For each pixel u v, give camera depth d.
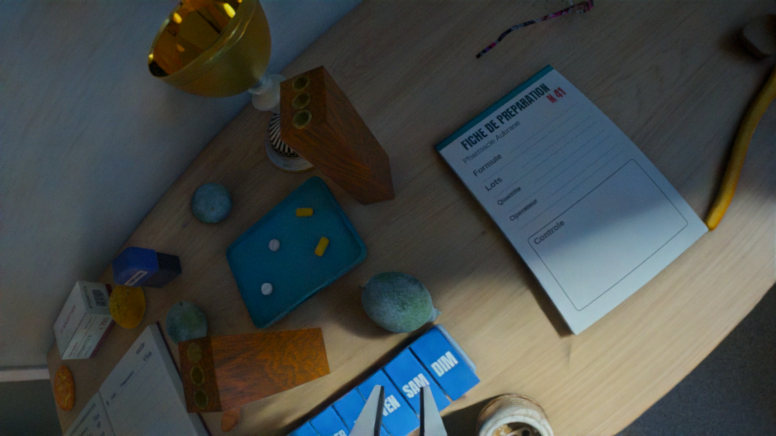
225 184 0.423
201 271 0.408
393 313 0.248
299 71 0.417
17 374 0.543
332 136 0.204
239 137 0.433
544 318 0.246
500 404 0.224
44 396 1.381
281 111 0.206
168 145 0.424
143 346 0.407
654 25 0.245
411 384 0.252
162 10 0.286
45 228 0.385
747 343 0.662
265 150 0.407
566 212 0.247
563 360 0.232
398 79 0.352
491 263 0.274
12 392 1.243
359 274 0.321
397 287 0.252
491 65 0.311
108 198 0.423
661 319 0.205
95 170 0.378
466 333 0.270
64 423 0.497
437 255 0.295
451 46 0.335
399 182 0.325
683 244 0.200
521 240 0.258
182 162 0.461
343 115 0.221
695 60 0.223
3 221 0.332
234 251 0.386
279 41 0.398
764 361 0.624
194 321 0.346
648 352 0.204
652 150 0.232
